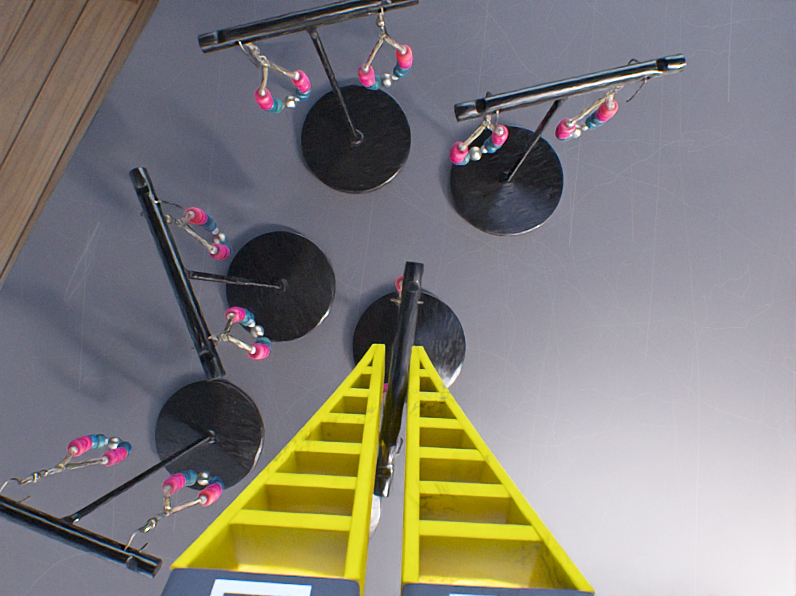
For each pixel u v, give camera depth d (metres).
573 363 0.258
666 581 0.252
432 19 0.269
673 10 0.263
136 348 0.270
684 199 0.259
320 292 0.262
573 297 0.260
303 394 0.265
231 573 0.095
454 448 0.136
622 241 0.260
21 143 1.121
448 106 0.267
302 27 0.153
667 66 0.145
